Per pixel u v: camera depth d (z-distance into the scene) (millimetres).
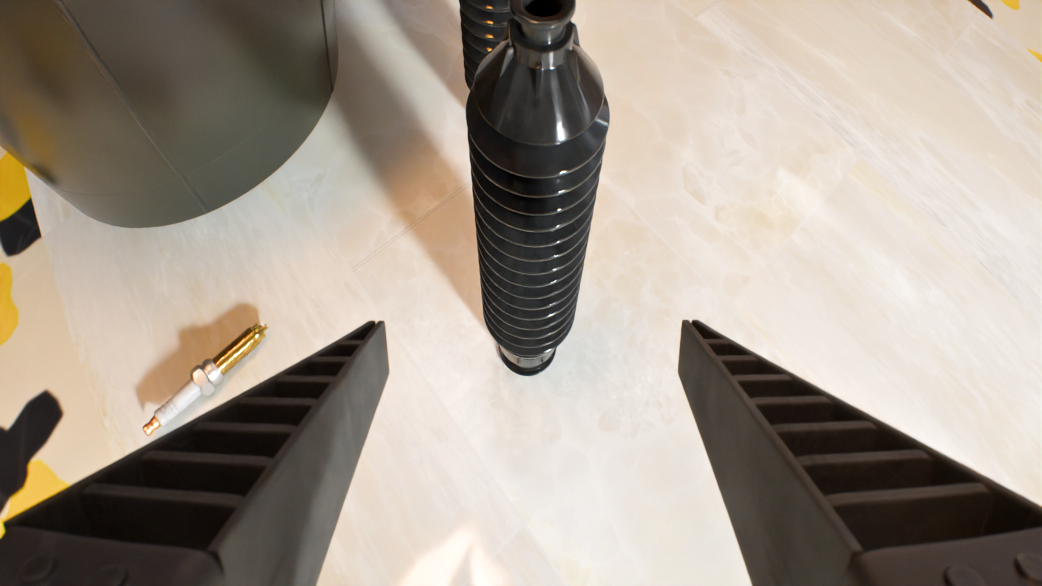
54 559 57
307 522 88
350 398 110
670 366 303
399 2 436
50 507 67
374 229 339
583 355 305
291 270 325
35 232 334
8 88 216
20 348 297
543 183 171
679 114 388
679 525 266
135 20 221
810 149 377
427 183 356
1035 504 64
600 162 187
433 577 254
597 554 260
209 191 326
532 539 262
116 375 292
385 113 382
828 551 65
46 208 342
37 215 340
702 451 283
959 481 74
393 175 358
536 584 254
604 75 403
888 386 300
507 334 255
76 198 306
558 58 151
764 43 426
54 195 347
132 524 72
